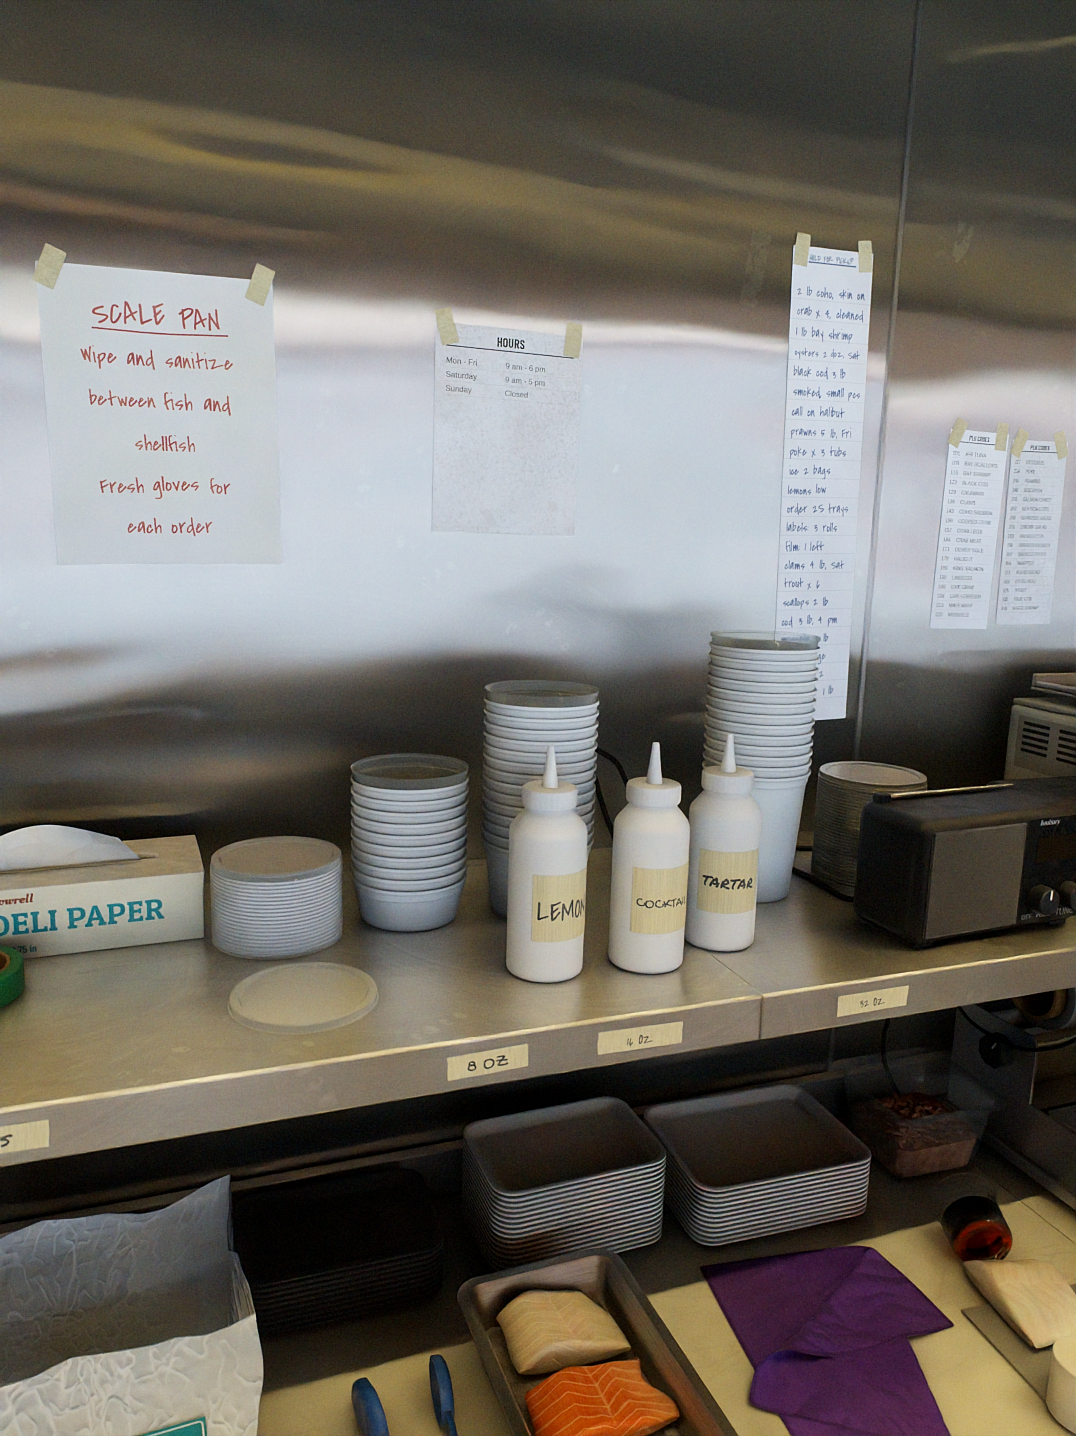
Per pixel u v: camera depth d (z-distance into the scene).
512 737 0.977
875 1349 1.025
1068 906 1.017
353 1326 1.038
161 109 0.962
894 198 1.249
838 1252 1.165
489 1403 0.951
